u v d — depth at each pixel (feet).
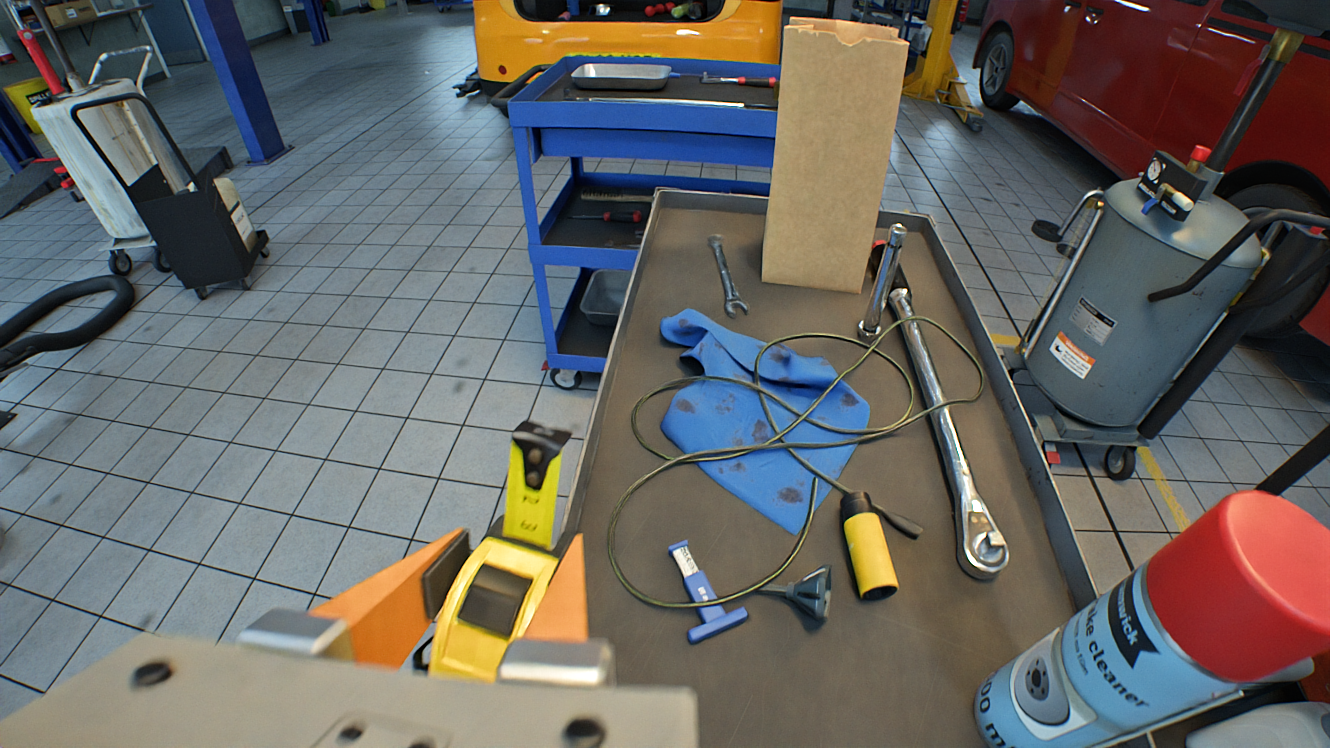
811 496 1.482
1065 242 8.464
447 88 14.318
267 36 24.407
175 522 4.170
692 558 1.356
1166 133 7.610
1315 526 0.540
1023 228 8.730
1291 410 5.531
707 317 1.946
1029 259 7.929
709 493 1.504
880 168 1.851
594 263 4.359
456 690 0.249
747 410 1.679
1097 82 9.400
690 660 1.162
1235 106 6.186
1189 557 0.591
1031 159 11.506
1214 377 5.973
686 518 1.443
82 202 9.545
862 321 2.004
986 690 1.039
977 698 1.066
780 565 1.343
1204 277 3.010
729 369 1.791
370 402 5.386
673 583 1.304
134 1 17.131
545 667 0.287
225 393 5.402
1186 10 6.959
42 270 7.428
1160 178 3.276
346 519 4.357
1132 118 8.437
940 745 1.008
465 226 8.120
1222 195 6.919
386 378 5.654
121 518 4.141
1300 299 5.419
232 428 5.029
